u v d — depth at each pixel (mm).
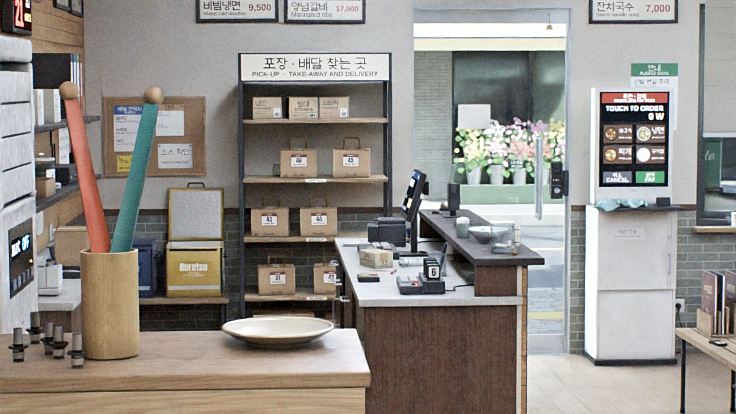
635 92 8704
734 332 7170
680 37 8962
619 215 8652
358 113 8873
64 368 2216
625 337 8736
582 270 9051
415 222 6770
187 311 8913
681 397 7442
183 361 2268
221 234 8801
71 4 8051
